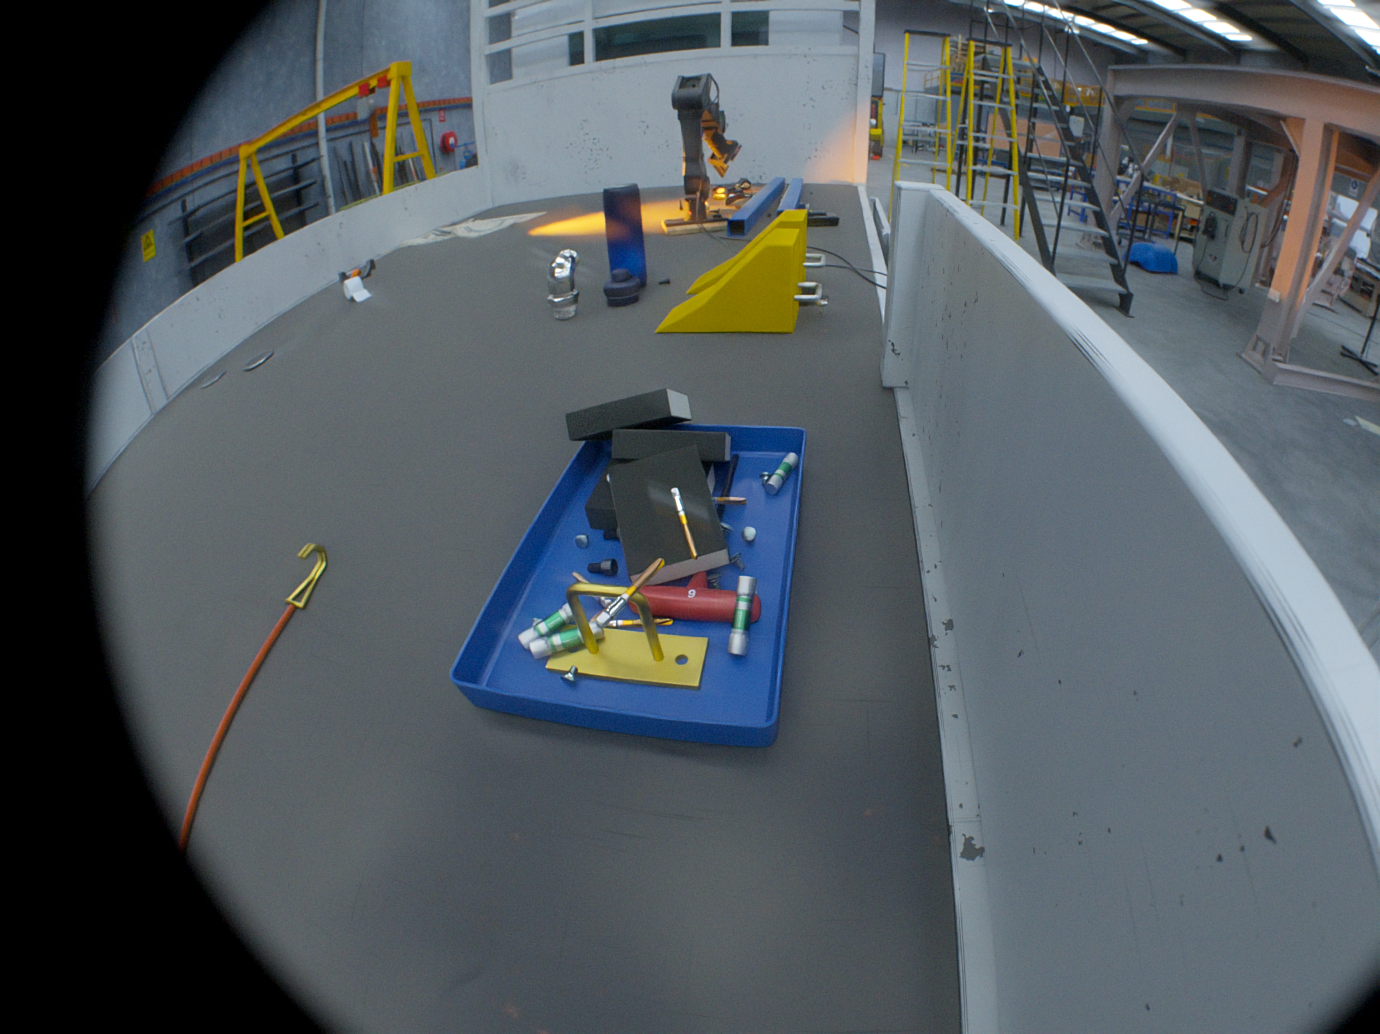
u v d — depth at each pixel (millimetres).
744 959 215
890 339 659
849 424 625
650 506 414
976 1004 194
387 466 537
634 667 350
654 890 241
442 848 235
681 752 313
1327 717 70
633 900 235
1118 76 4987
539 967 193
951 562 411
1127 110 5011
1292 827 70
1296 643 83
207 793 186
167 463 527
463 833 247
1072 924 148
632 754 308
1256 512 114
